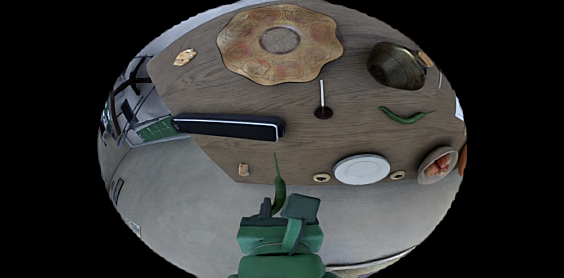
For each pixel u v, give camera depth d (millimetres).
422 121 286
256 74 261
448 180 386
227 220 622
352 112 330
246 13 142
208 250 470
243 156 556
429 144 333
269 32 204
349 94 296
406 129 323
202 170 1005
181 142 1565
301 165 534
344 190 618
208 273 313
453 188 313
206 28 193
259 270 71
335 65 250
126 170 1554
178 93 367
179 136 1725
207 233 564
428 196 408
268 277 61
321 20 147
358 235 420
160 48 728
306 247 113
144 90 1199
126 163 1833
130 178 1270
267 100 350
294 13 143
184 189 877
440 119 253
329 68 259
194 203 753
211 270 343
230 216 640
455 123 224
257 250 107
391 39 150
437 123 268
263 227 152
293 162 528
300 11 132
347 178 509
